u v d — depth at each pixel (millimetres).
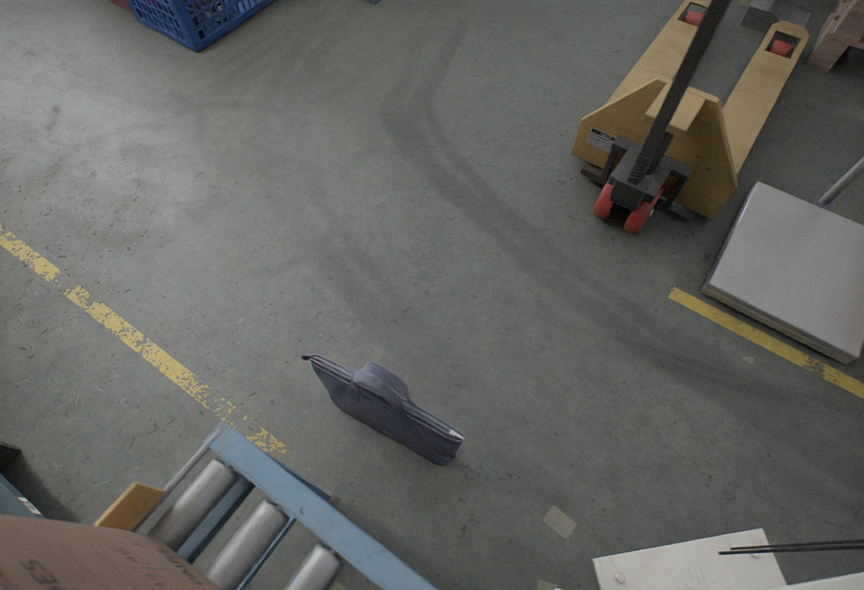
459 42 2208
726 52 2182
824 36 2029
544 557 1212
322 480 1298
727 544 1215
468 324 1523
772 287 1498
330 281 1596
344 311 1543
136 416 1378
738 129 1825
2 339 1492
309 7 2336
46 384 1423
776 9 2338
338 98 2023
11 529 418
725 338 1503
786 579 1190
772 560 1199
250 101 2014
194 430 1360
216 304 1554
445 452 1185
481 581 1186
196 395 1409
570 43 2208
